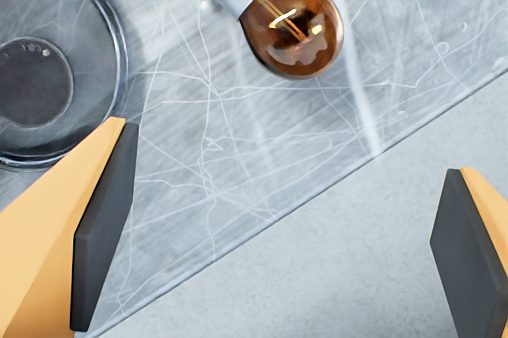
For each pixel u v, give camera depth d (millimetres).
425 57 213
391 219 1223
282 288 1247
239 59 214
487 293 92
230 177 221
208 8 211
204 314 1257
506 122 1190
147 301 229
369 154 219
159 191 221
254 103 216
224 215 223
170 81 215
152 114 217
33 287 70
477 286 96
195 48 213
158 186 221
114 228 103
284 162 220
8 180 221
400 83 215
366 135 218
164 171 220
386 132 218
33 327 72
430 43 213
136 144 115
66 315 88
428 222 1223
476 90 216
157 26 212
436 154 1201
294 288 1247
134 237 224
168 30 212
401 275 1242
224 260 1238
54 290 79
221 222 223
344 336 1263
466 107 1186
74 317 90
